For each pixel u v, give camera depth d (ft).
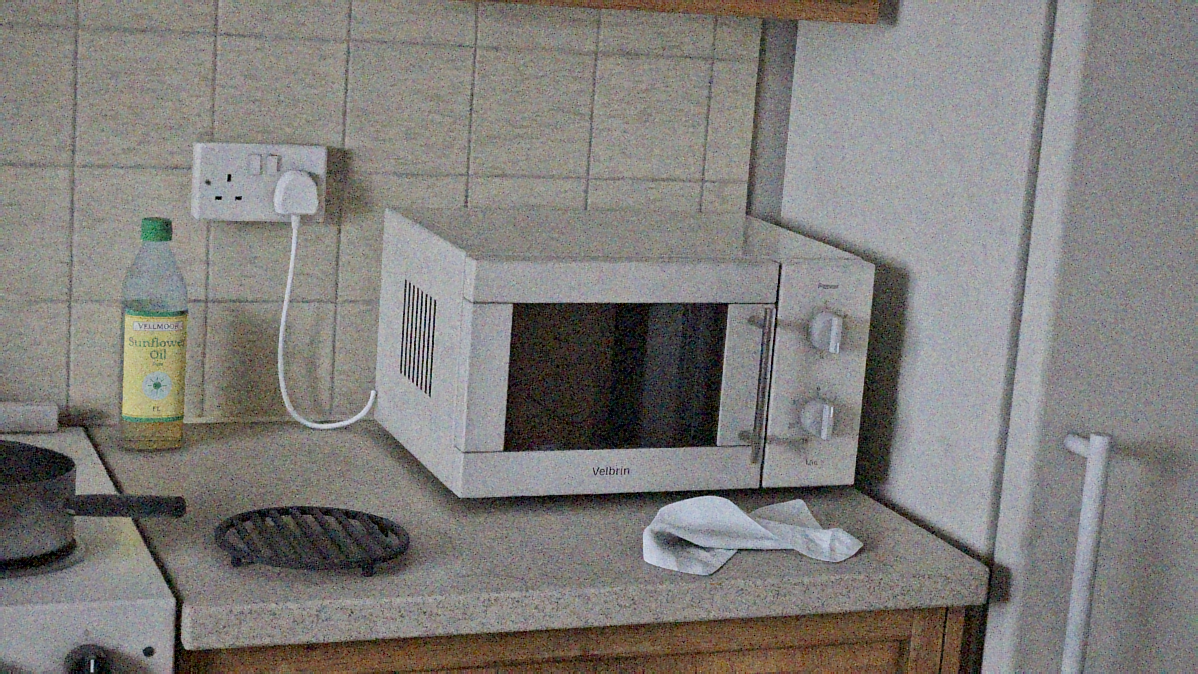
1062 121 6.666
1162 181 6.804
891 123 7.682
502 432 6.999
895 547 6.985
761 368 7.144
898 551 6.942
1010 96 6.944
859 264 7.356
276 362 7.994
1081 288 6.779
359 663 6.262
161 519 6.692
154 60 7.595
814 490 7.614
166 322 7.390
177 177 7.713
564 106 8.192
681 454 7.255
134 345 7.381
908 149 7.568
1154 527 7.085
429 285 7.297
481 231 7.406
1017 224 6.910
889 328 7.702
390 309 7.758
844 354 7.403
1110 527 7.020
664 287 7.099
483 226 7.523
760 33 8.424
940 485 7.370
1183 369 6.991
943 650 7.008
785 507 7.141
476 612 6.217
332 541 6.464
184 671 6.071
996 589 7.036
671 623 6.612
